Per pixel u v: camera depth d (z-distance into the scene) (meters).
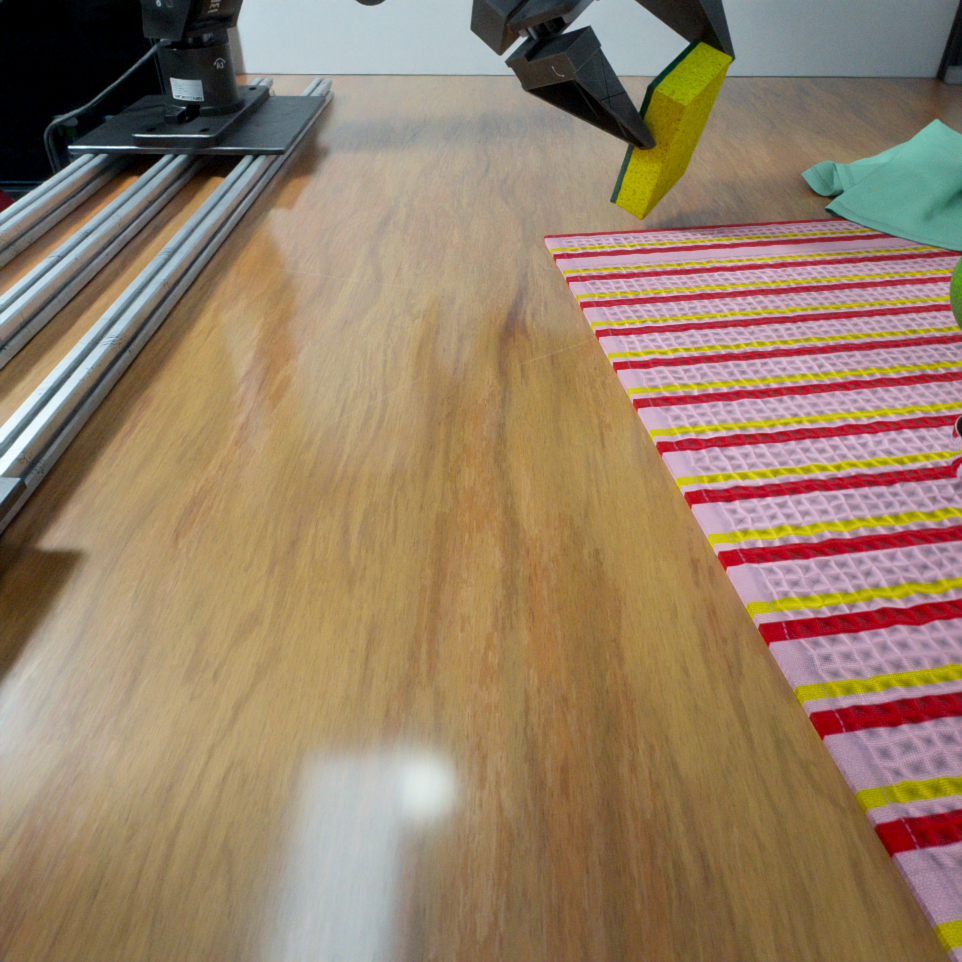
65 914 0.217
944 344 0.462
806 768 0.252
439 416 0.410
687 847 0.232
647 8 0.566
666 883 0.224
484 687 0.276
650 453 0.384
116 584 0.316
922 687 0.272
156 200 0.641
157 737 0.261
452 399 0.422
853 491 0.356
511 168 0.732
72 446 0.389
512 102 0.926
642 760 0.254
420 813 0.240
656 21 0.996
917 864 0.225
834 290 0.519
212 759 0.255
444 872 0.226
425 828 0.236
